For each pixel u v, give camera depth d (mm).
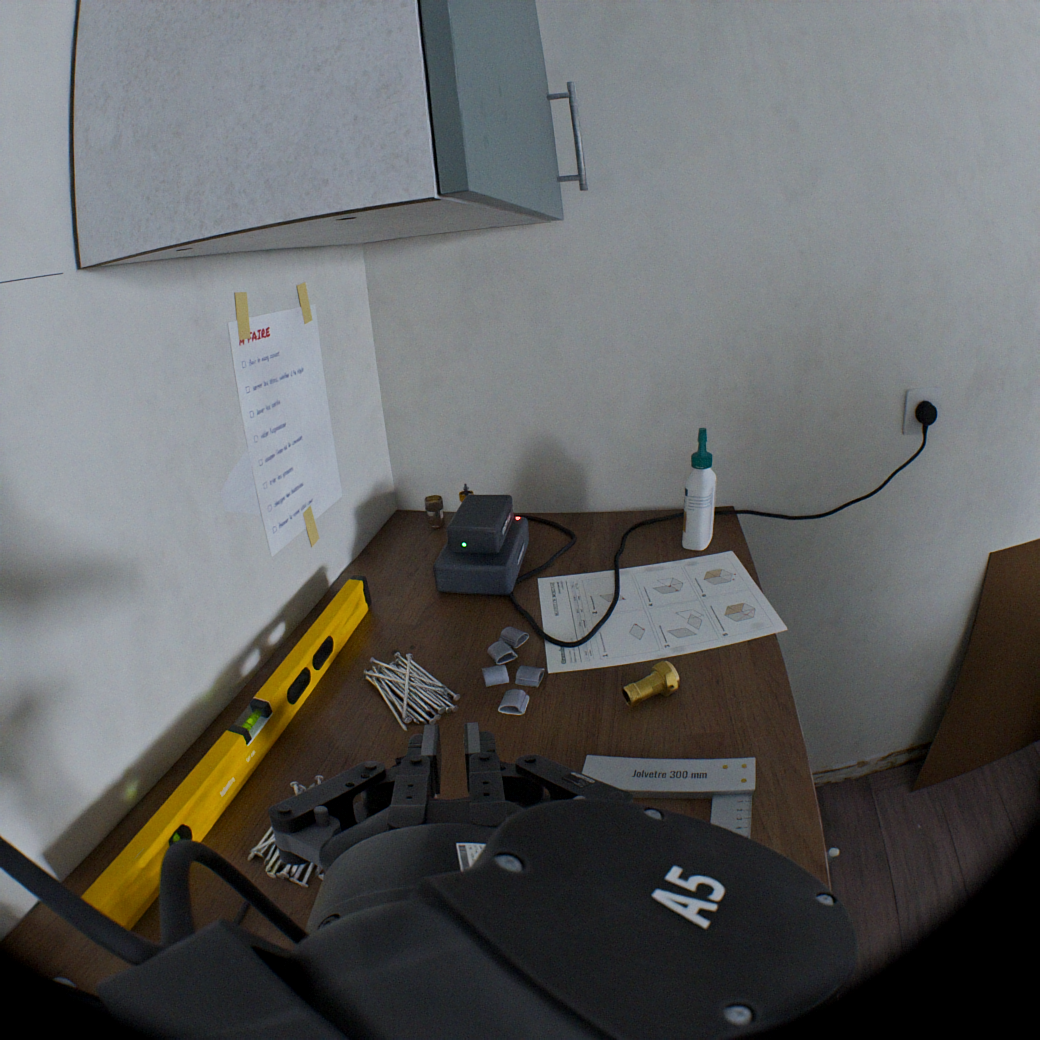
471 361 986
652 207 857
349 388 927
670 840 59
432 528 979
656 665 511
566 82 852
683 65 794
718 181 819
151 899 249
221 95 343
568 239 903
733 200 818
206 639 535
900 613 839
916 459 792
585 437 958
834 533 861
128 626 432
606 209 878
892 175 724
